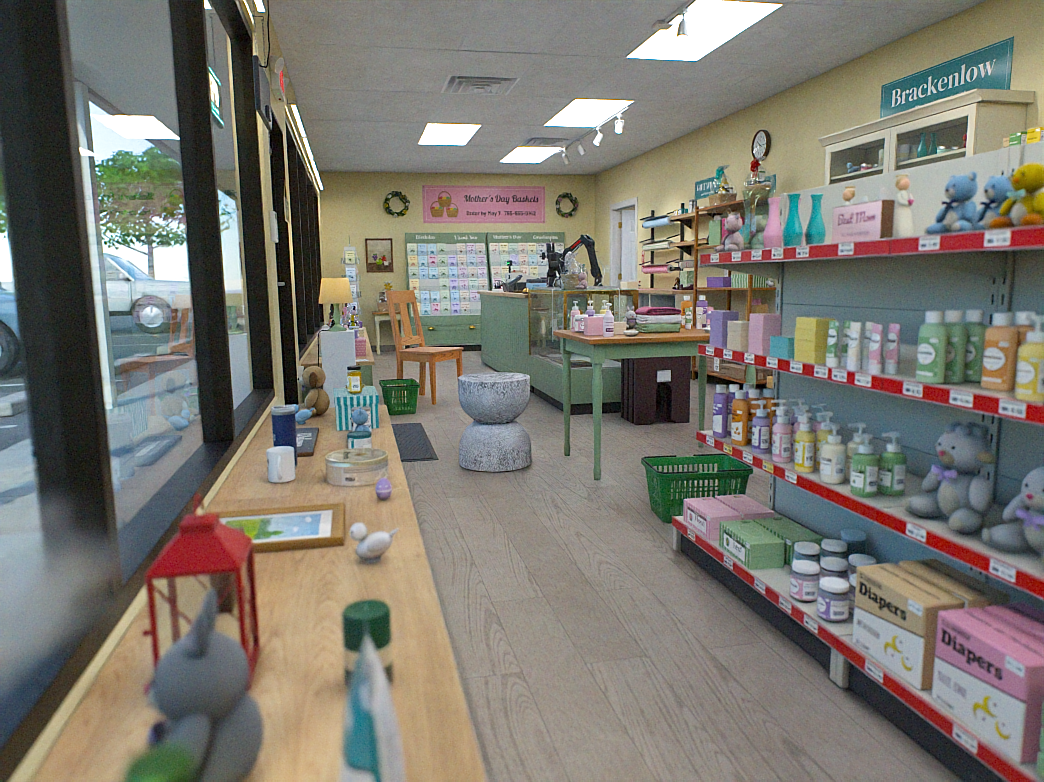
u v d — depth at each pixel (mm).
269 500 2077
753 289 6475
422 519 3309
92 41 5193
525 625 2278
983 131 4159
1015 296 1806
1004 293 1825
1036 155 1734
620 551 2883
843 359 2056
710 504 2718
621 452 4523
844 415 2464
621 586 2555
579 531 3119
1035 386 1436
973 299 1929
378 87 6203
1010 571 1474
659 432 5091
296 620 1334
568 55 5394
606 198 11143
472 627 2270
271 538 1731
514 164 10443
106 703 1078
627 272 11034
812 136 6146
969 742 1475
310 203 9148
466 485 3848
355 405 3045
